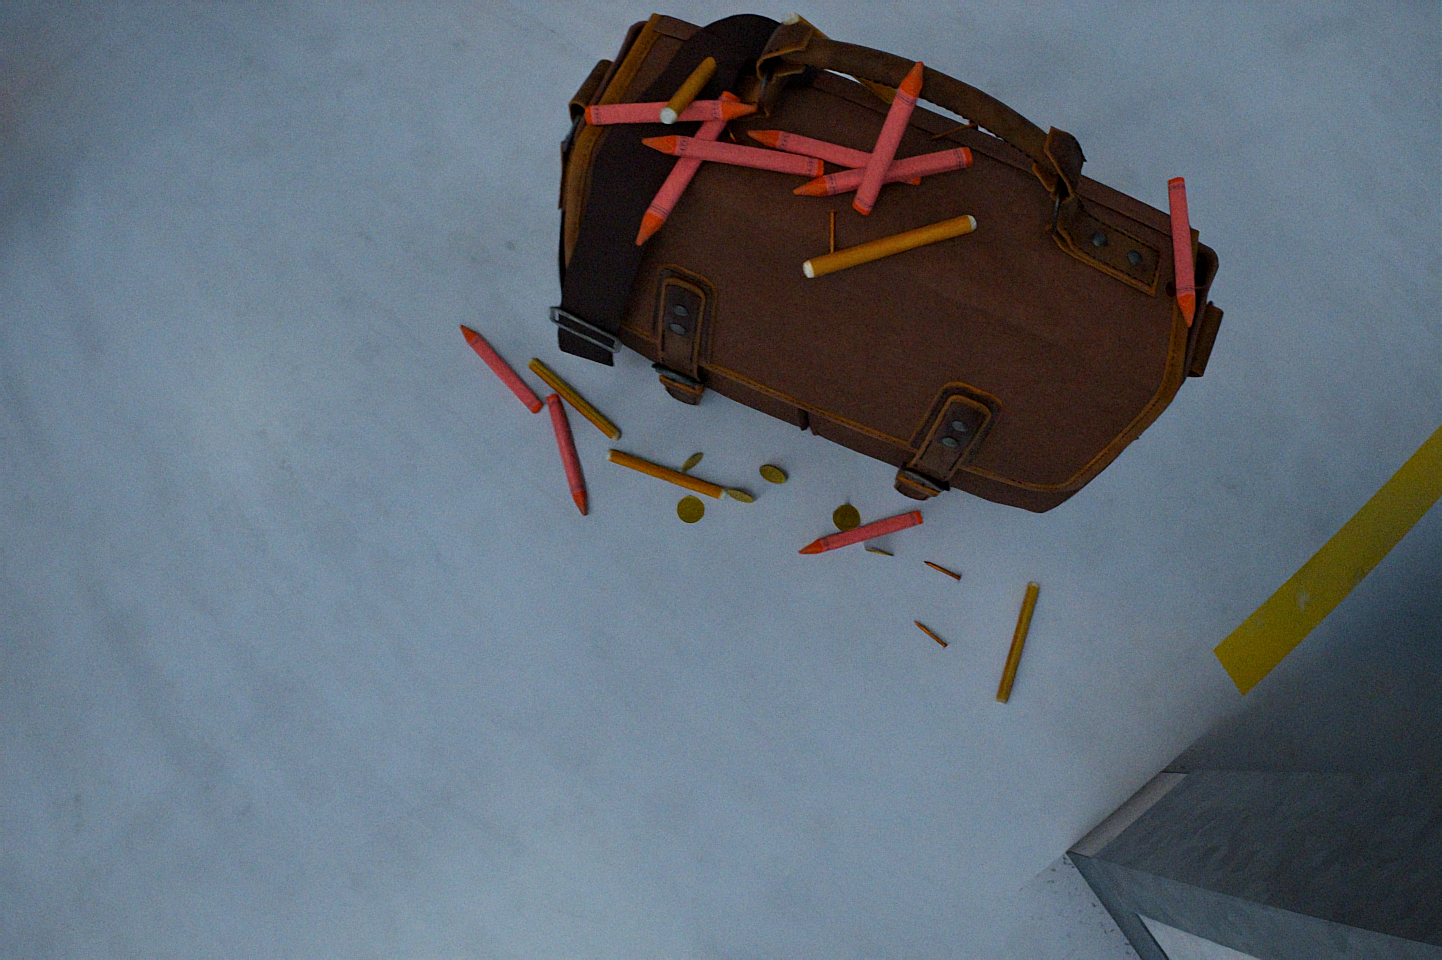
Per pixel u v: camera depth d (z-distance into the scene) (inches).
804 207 24.76
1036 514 36.05
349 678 34.39
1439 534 36.16
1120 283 24.78
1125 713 34.62
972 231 24.75
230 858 32.89
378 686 34.36
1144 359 24.35
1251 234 38.61
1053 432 27.36
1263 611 35.43
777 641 34.98
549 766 33.95
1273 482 36.47
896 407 29.01
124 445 35.93
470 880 33.05
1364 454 36.78
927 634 35.11
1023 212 24.95
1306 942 18.54
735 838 33.57
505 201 38.17
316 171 38.38
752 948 32.78
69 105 39.10
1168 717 34.60
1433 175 39.64
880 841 33.62
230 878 32.73
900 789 34.00
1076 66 40.00
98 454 35.83
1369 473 36.63
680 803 33.79
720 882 33.25
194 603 34.77
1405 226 39.00
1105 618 35.32
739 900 33.13
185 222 37.88
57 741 33.49
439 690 34.39
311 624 34.74
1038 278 24.51
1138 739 34.43
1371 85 40.52
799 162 24.47
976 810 33.88
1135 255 24.64
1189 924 25.24
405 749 33.93
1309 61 40.61
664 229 26.73
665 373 32.10
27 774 33.16
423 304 37.26
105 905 32.26
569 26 39.88
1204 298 25.16
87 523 35.26
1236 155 39.37
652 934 32.82
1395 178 39.50
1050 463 28.72
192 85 39.25
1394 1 41.73
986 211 24.92
